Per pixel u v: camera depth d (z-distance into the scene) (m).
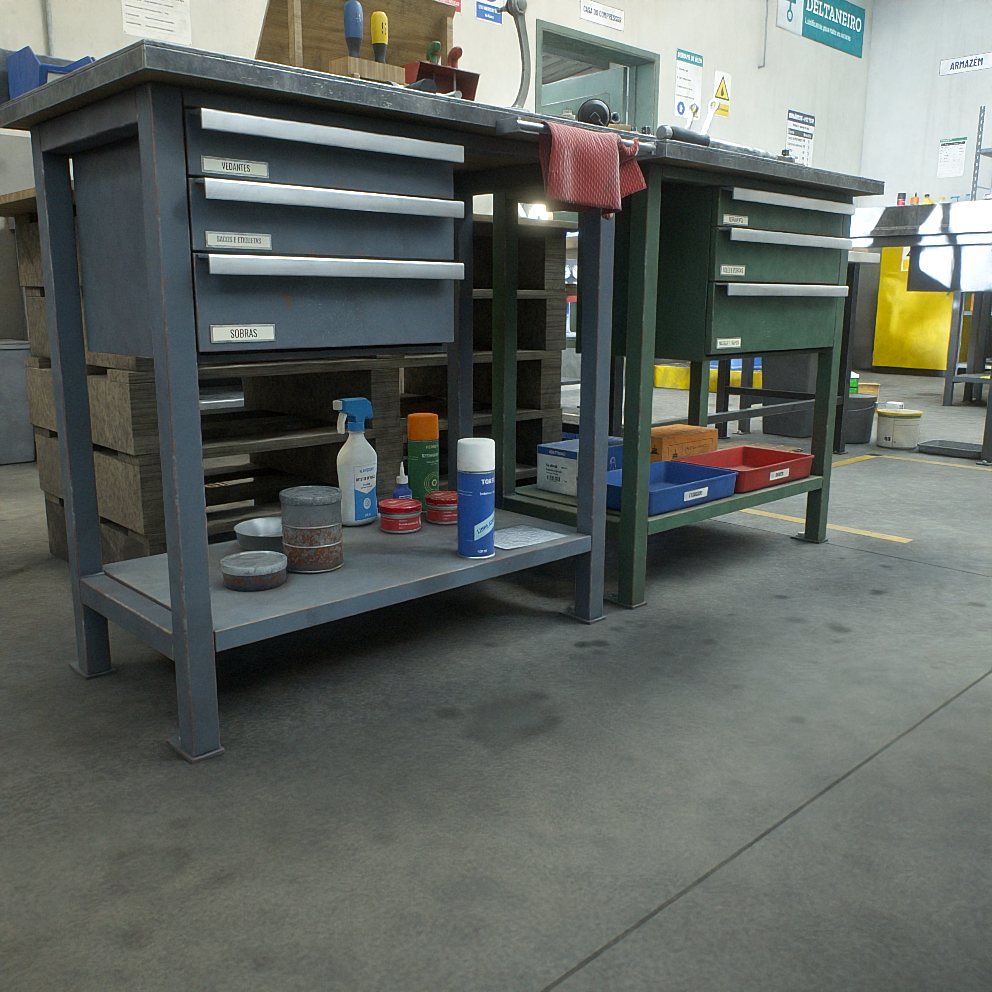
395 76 1.726
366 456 1.794
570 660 1.605
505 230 1.985
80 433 1.446
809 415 4.151
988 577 2.096
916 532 2.496
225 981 0.849
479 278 2.611
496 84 5.140
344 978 0.854
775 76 6.961
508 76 5.190
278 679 1.519
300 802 1.151
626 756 1.271
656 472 2.207
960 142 7.442
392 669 1.563
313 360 2.062
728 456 2.409
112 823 1.102
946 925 0.930
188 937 0.907
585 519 1.756
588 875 1.009
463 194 1.884
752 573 2.117
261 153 1.180
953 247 3.550
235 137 1.153
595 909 0.953
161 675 1.532
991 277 3.468
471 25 4.961
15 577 2.055
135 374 1.737
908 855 1.047
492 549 1.600
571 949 0.894
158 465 1.795
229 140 1.148
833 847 1.062
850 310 3.624
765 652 1.647
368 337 1.335
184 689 1.237
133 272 1.272
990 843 1.071
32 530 2.463
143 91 1.085
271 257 1.179
